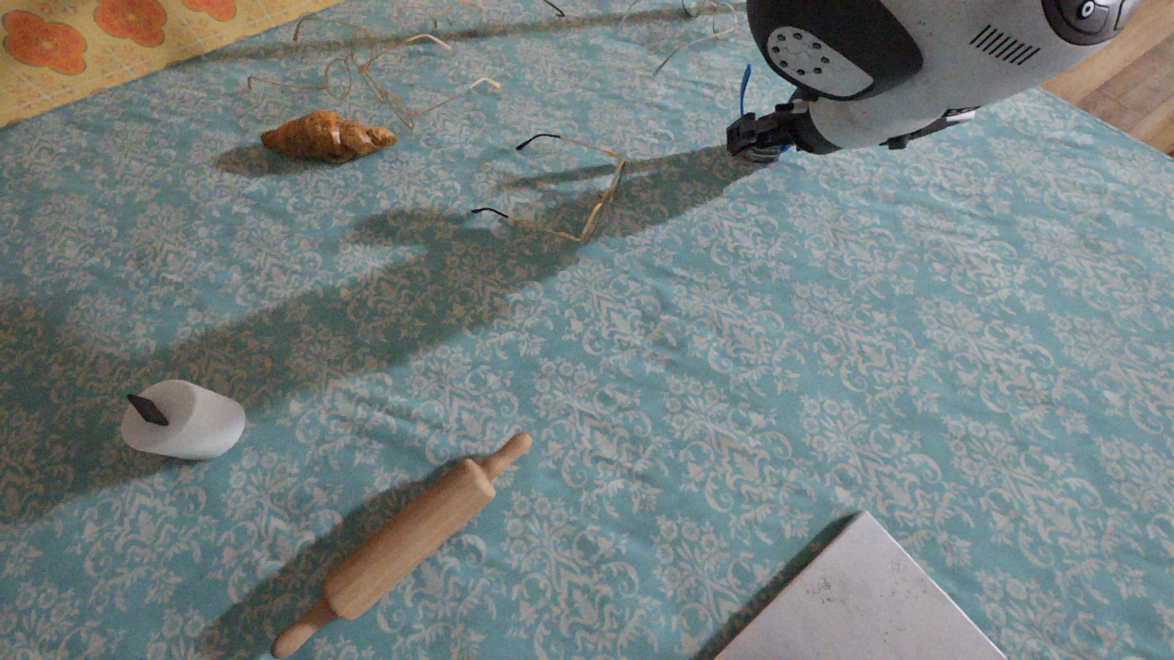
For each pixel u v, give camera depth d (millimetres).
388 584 337
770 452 404
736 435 411
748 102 609
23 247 519
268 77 648
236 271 500
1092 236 502
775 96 614
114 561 374
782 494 388
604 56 658
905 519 378
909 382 431
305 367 448
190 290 490
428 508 349
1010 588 355
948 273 484
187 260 508
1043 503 382
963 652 328
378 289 487
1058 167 548
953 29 235
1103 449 401
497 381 438
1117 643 339
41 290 493
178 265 505
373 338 461
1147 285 474
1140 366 435
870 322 460
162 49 646
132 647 348
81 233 527
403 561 338
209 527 384
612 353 449
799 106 389
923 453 402
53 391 441
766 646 331
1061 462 397
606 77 637
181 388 378
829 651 329
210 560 373
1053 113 589
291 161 574
